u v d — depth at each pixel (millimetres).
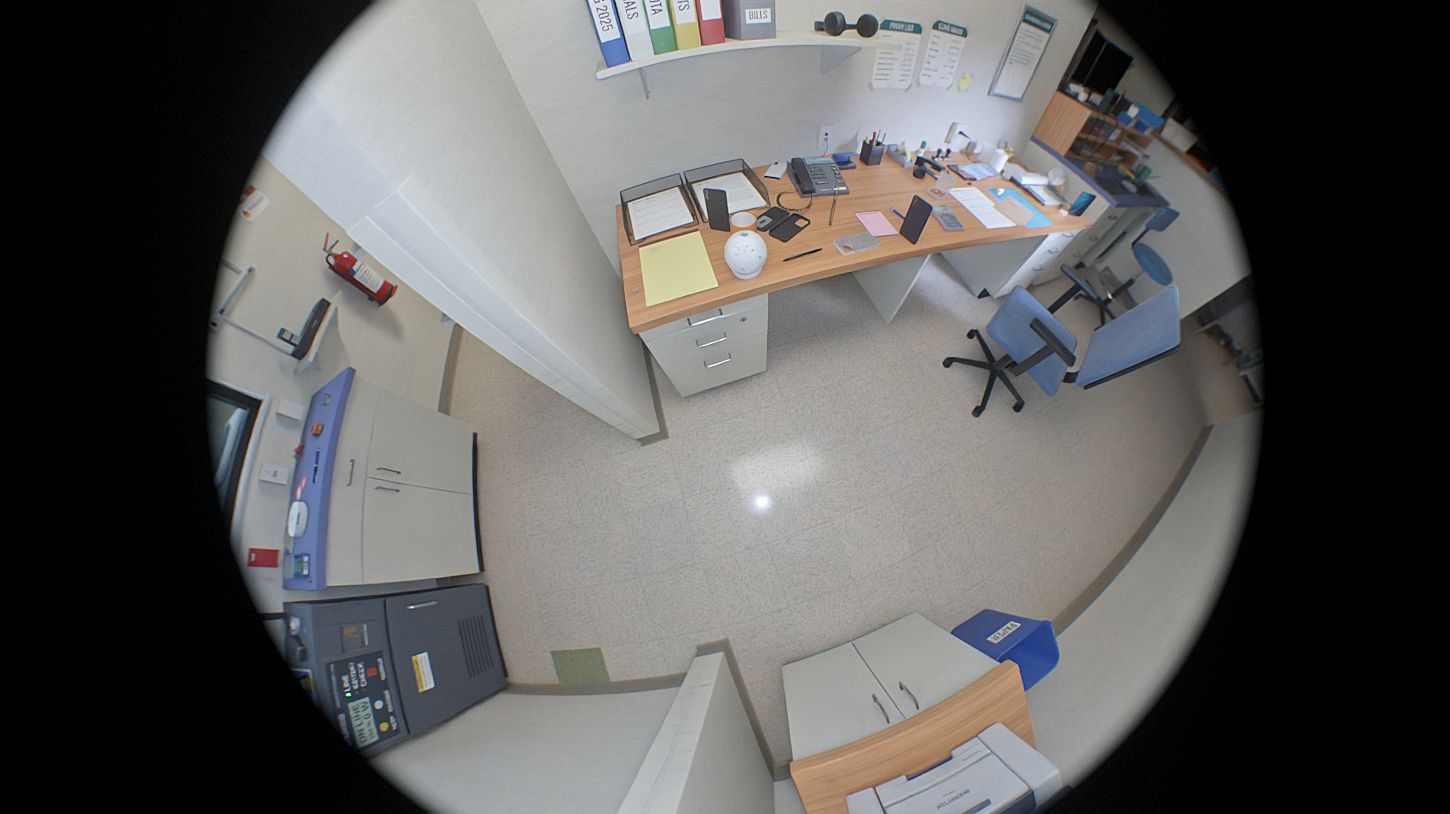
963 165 1096
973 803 180
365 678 366
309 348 636
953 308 1595
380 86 154
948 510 1154
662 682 922
